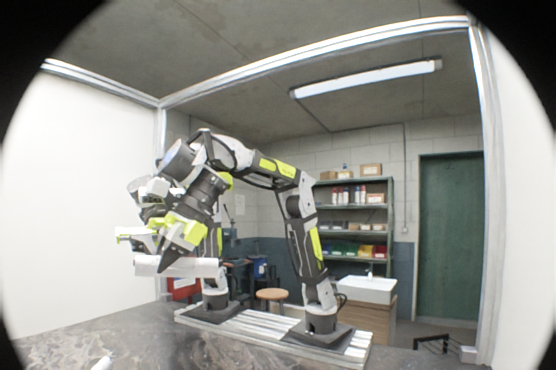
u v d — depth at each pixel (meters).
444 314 3.048
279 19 1.400
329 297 0.721
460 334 2.581
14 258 0.689
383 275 3.085
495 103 0.557
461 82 1.984
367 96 2.394
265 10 1.324
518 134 0.461
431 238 3.101
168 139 2.601
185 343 0.773
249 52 1.730
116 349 0.707
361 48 0.731
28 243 0.731
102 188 0.963
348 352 0.645
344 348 0.656
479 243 2.834
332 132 3.415
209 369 0.634
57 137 0.798
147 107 1.123
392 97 2.387
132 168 1.077
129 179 1.067
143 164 1.125
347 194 3.172
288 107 2.683
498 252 0.576
